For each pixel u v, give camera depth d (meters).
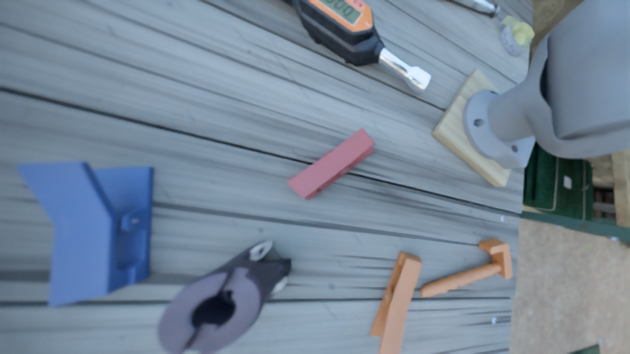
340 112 0.160
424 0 0.222
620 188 0.354
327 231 0.142
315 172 0.131
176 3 0.125
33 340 0.085
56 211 0.082
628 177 0.350
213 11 0.133
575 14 0.114
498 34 0.276
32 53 0.097
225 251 0.116
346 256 0.145
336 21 0.130
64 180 0.081
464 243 0.194
